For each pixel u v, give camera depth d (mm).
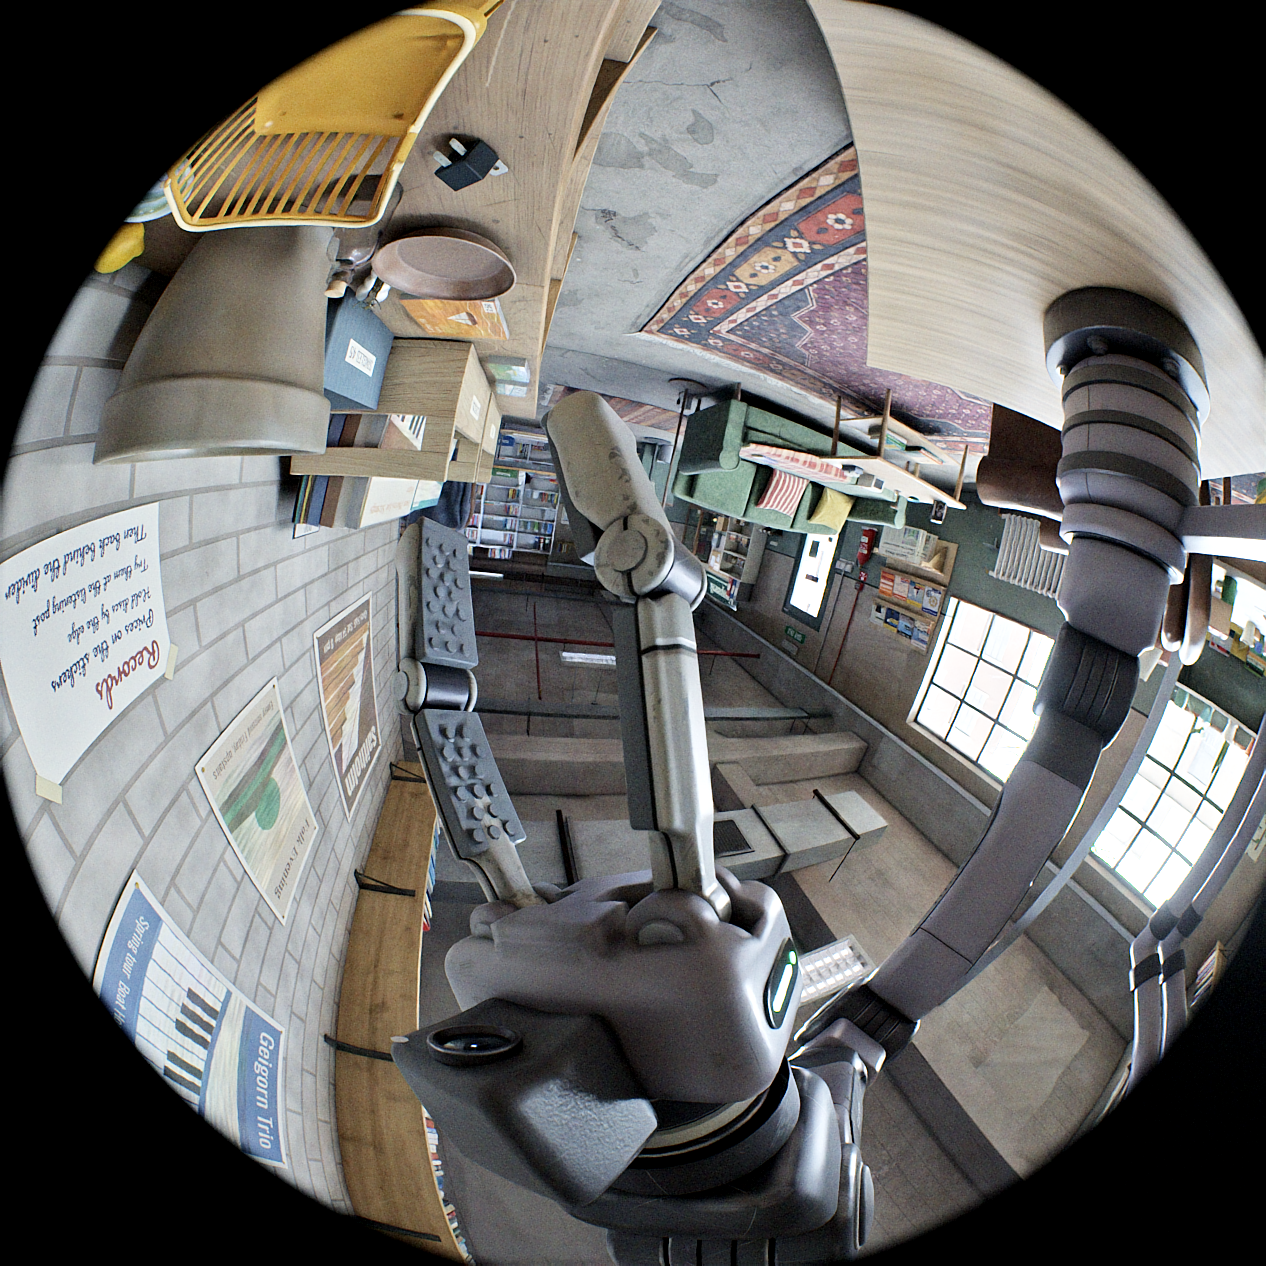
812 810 2626
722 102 318
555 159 133
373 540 1074
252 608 477
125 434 70
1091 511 187
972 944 173
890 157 109
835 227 685
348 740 948
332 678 845
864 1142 594
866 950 1704
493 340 508
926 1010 162
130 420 70
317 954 508
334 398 453
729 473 3251
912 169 111
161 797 209
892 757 3821
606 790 3290
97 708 118
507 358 590
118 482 130
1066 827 175
